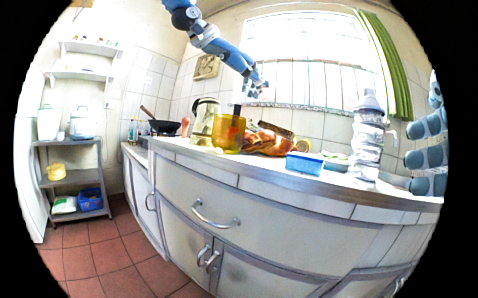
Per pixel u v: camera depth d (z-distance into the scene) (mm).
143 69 968
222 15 946
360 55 400
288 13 574
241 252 232
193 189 305
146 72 1011
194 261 361
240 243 232
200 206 294
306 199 152
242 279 239
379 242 74
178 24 181
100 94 666
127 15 457
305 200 153
